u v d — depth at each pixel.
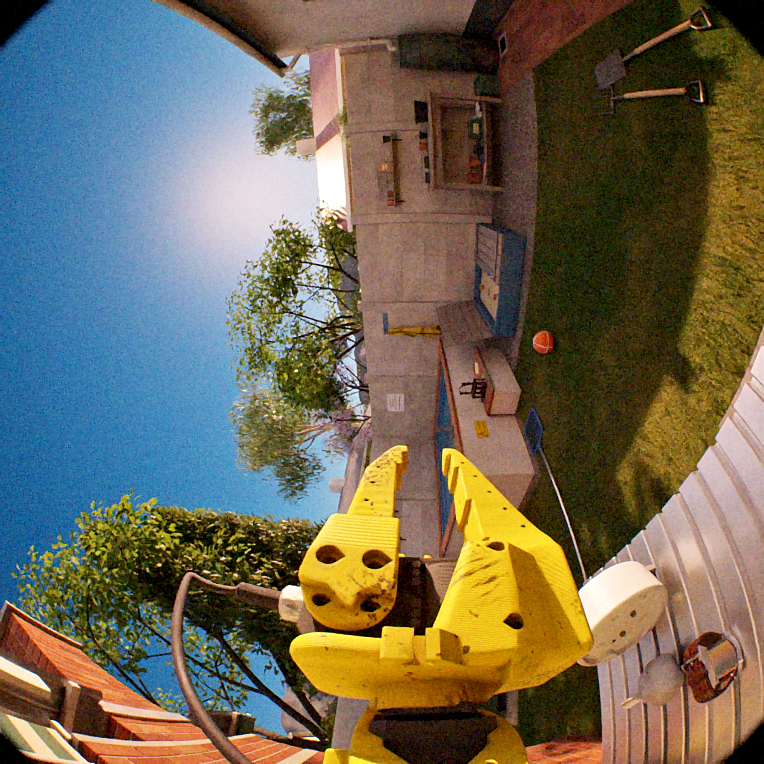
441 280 4.222
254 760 0.568
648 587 0.167
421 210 3.662
